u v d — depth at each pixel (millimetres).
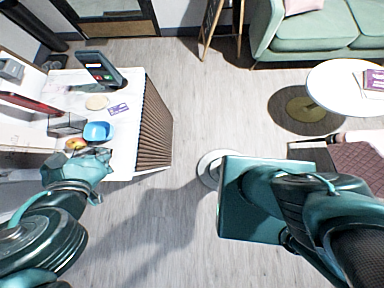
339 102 862
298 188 188
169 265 1002
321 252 126
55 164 202
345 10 1069
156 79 1475
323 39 1027
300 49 1116
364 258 89
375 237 101
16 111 496
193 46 1584
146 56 1572
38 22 1346
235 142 1240
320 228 137
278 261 980
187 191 1140
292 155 1186
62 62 1591
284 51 1154
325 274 243
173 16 1412
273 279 953
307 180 204
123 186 1175
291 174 256
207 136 1268
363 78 887
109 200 1148
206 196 1123
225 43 1575
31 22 1310
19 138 403
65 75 594
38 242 116
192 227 1064
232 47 1554
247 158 416
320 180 178
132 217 1103
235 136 1256
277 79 1408
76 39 1673
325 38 1021
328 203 138
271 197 282
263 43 1084
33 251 110
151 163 649
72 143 450
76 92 558
